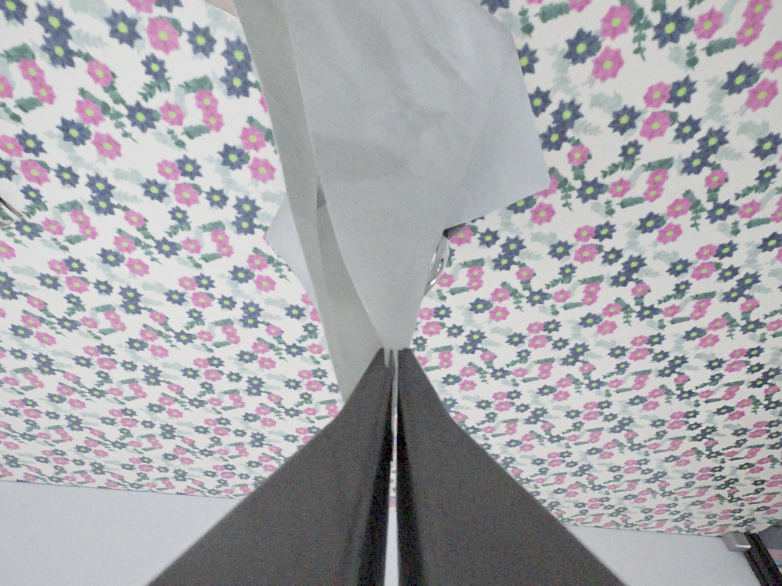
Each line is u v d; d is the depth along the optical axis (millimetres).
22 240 285
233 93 227
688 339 342
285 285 309
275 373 369
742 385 377
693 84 224
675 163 251
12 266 299
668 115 234
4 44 213
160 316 328
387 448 69
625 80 223
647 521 548
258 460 458
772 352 351
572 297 315
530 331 337
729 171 253
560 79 222
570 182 258
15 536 449
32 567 432
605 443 436
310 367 364
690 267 297
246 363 361
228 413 406
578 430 421
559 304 319
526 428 419
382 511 63
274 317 328
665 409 399
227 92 227
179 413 406
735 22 206
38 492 483
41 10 204
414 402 66
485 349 350
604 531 557
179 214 273
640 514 536
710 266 297
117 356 356
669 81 223
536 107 231
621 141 243
